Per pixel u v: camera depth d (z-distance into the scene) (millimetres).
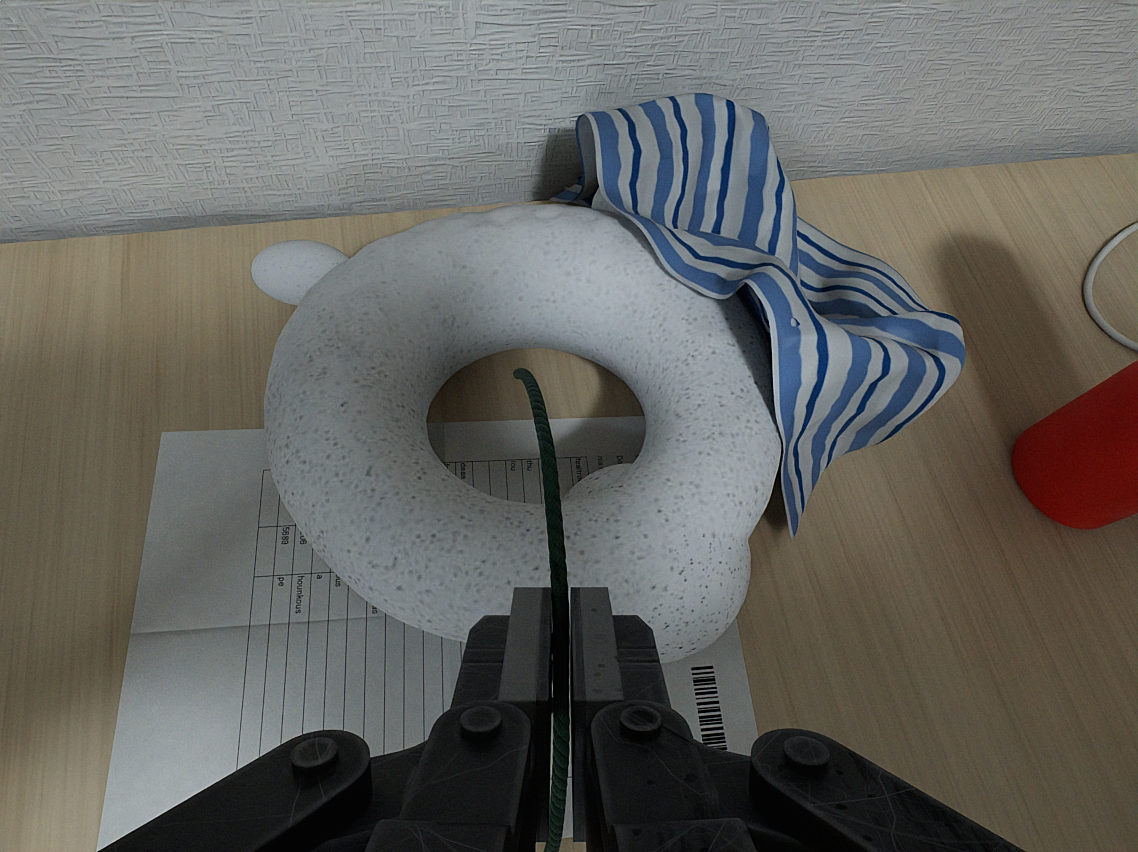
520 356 346
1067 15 366
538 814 99
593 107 357
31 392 311
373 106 330
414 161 364
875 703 296
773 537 322
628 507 239
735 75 357
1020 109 423
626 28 321
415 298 279
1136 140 473
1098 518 326
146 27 277
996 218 423
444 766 81
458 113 343
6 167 319
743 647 299
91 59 284
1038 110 427
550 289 298
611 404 341
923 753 289
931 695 300
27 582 278
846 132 410
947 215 420
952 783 286
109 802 251
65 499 293
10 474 295
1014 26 365
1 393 309
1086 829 284
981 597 321
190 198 356
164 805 252
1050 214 430
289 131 333
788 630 305
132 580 283
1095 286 409
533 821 90
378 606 239
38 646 269
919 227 413
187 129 321
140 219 361
